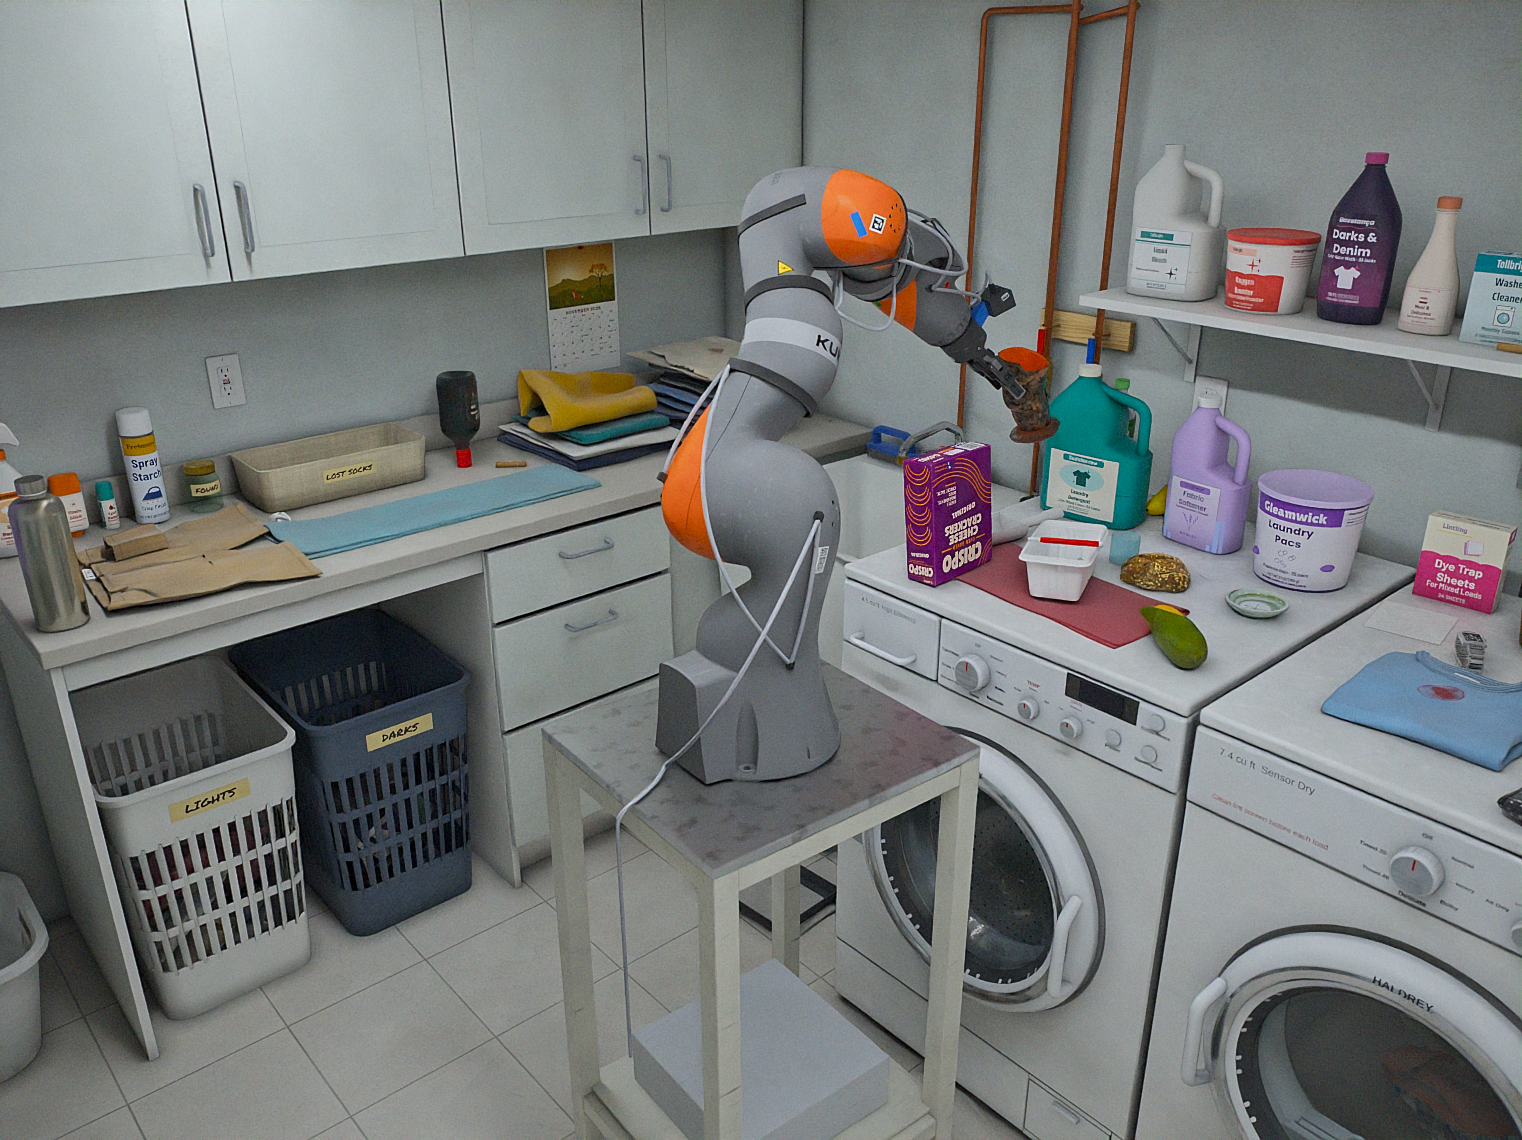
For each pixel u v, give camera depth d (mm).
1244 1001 1700
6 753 2632
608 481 2839
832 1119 1939
